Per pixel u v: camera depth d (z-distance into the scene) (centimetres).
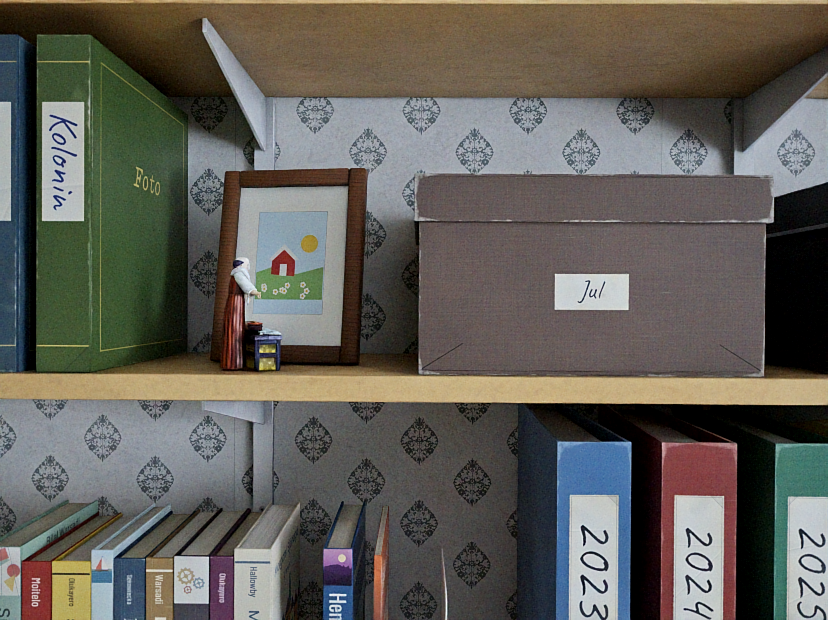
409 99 83.9
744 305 57.8
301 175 70.0
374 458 84.3
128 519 72.9
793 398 56.6
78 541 65.3
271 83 77.6
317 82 77.2
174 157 77.7
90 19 60.4
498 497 84.2
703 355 57.9
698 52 67.4
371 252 84.1
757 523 60.5
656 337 57.9
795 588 57.4
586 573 57.6
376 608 59.8
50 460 84.7
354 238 68.1
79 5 57.5
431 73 74.0
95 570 60.2
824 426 66.6
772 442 57.9
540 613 65.5
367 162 84.0
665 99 83.5
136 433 84.6
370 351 84.2
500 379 56.9
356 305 66.9
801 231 64.2
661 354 58.0
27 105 59.4
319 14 59.0
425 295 58.1
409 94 81.4
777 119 74.4
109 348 61.7
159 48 67.2
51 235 58.0
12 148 57.9
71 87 57.8
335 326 67.6
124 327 64.8
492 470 84.1
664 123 83.6
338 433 84.3
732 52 67.3
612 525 57.6
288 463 84.4
